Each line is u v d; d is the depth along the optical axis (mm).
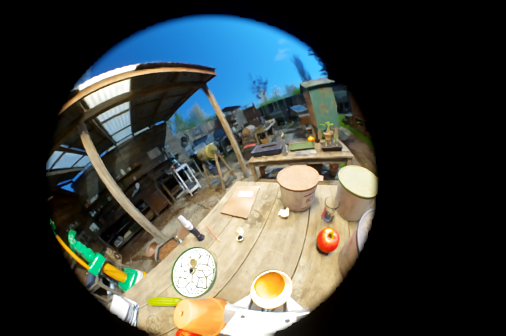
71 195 1020
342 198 128
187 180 3028
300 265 134
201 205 2023
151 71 544
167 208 2683
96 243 1141
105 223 1480
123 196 727
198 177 3729
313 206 235
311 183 203
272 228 277
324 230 129
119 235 2063
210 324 58
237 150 1796
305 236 196
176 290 192
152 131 2745
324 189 243
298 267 133
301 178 241
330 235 106
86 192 1475
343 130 1145
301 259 144
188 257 316
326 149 524
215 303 111
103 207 1723
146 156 2702
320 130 780
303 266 126
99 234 1323
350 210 98
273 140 3271
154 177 2900
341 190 132
